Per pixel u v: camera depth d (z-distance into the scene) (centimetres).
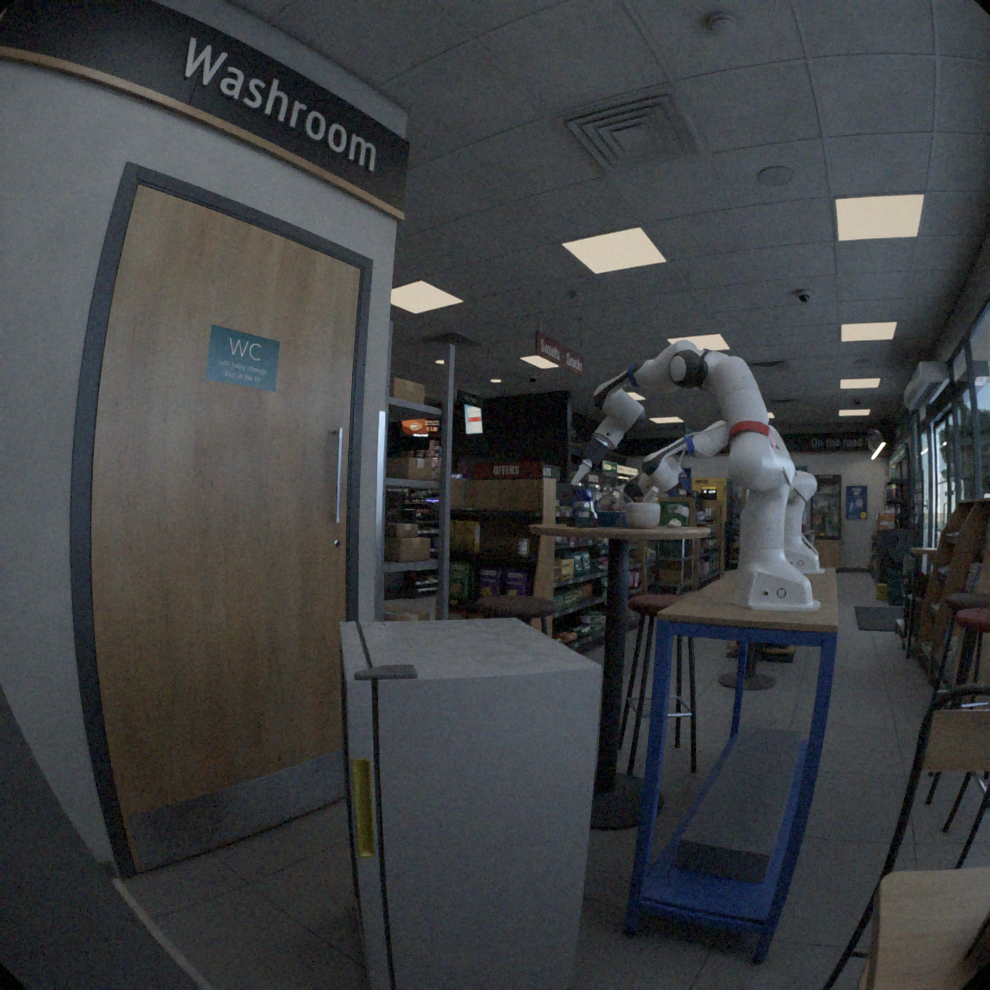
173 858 129.8
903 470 745.1
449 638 118.5
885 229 273.5
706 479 1059.7
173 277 139.1
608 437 183.3
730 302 438.7
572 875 95.6
